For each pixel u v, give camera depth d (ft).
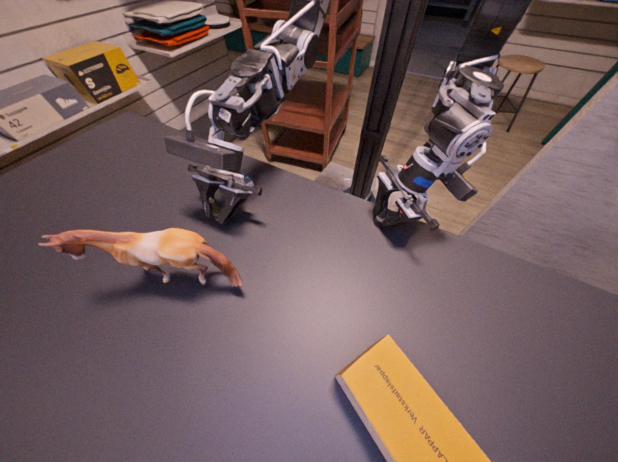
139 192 1.740
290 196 1.705
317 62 3.634
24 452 0.913
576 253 2.374
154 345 1.132
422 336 1.147
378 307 1.231
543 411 0.975
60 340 1.148
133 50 4.475
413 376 0.834
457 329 1.165
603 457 0.893
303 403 0.996
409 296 1.264
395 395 0.802
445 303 1.241
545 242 2.448
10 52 3.263
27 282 1.327
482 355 1.097
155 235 1.020
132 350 1.120
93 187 1.774
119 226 1.556
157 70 4.975
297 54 1.361
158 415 0.976
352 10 4.164
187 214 1.612
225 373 1.062
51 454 0.909
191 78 5.701
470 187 1.145
